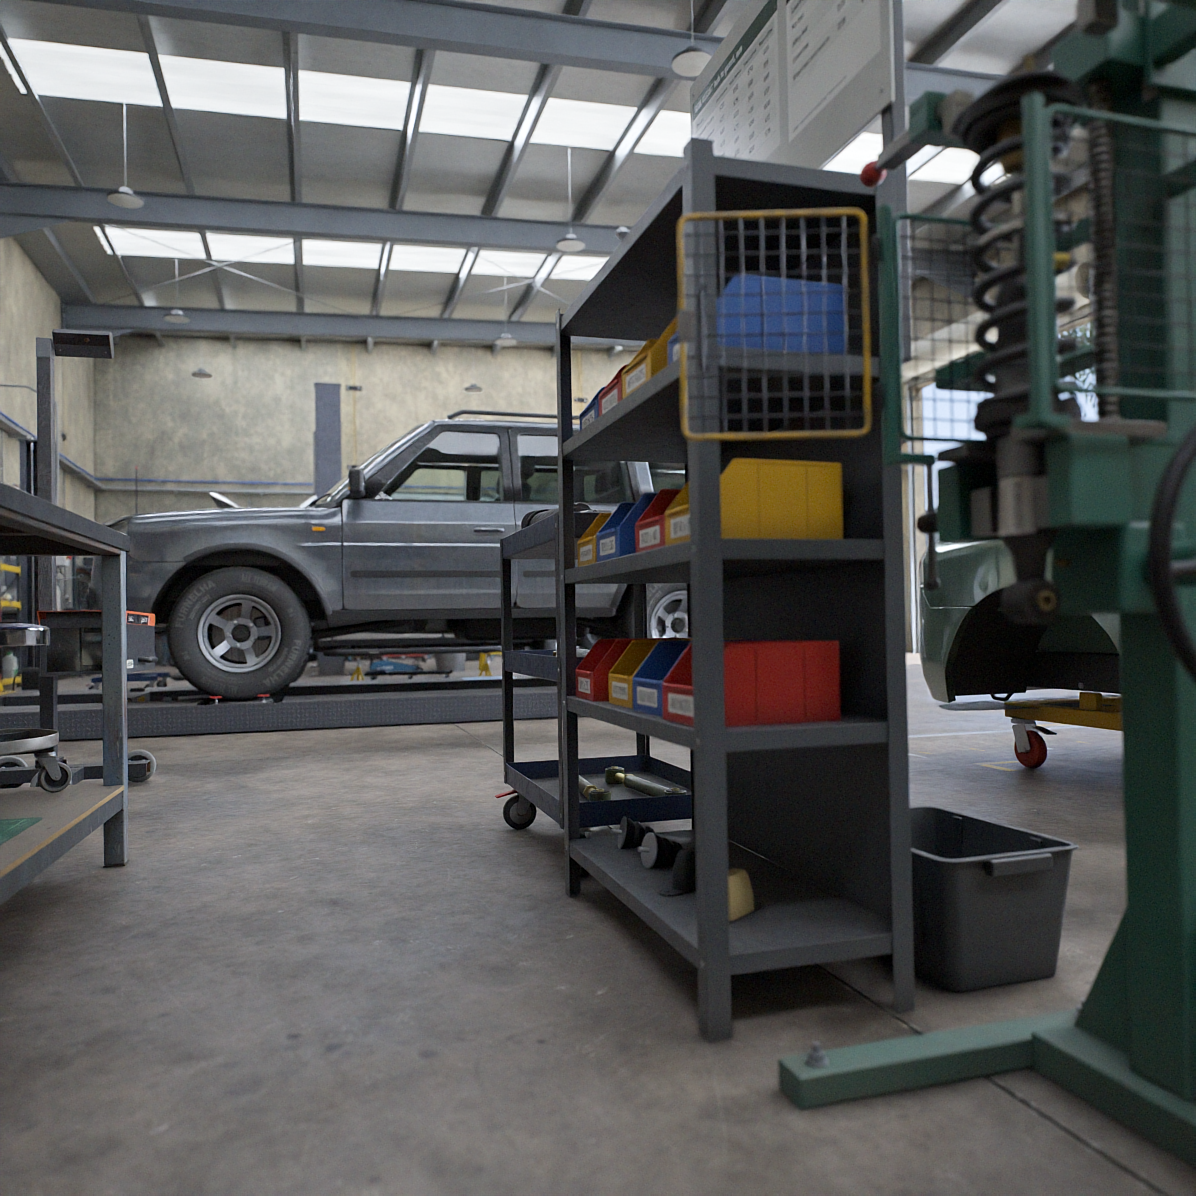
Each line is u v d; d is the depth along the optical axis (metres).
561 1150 1.081
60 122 10.192
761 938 1.432
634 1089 1.219
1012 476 1.051
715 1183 1.012
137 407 17.407
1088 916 1.888
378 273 15.014
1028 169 0.923
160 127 10.395
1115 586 1.040
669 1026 1.408
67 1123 1.160
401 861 2.434
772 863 1.875
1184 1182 0.998
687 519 1.474
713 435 1.159
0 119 10.074
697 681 1.374
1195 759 1.077
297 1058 1.325
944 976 1.519
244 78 9.610
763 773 1.920
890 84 1.471
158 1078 1.273
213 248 13.796
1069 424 0.940
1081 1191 0.986
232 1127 1.144
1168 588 0.853
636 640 1.918
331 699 5.746
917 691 7.836
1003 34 9.476
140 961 1.728
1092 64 1.080
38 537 2.404
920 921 1.551
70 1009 1.513
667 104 10.460
